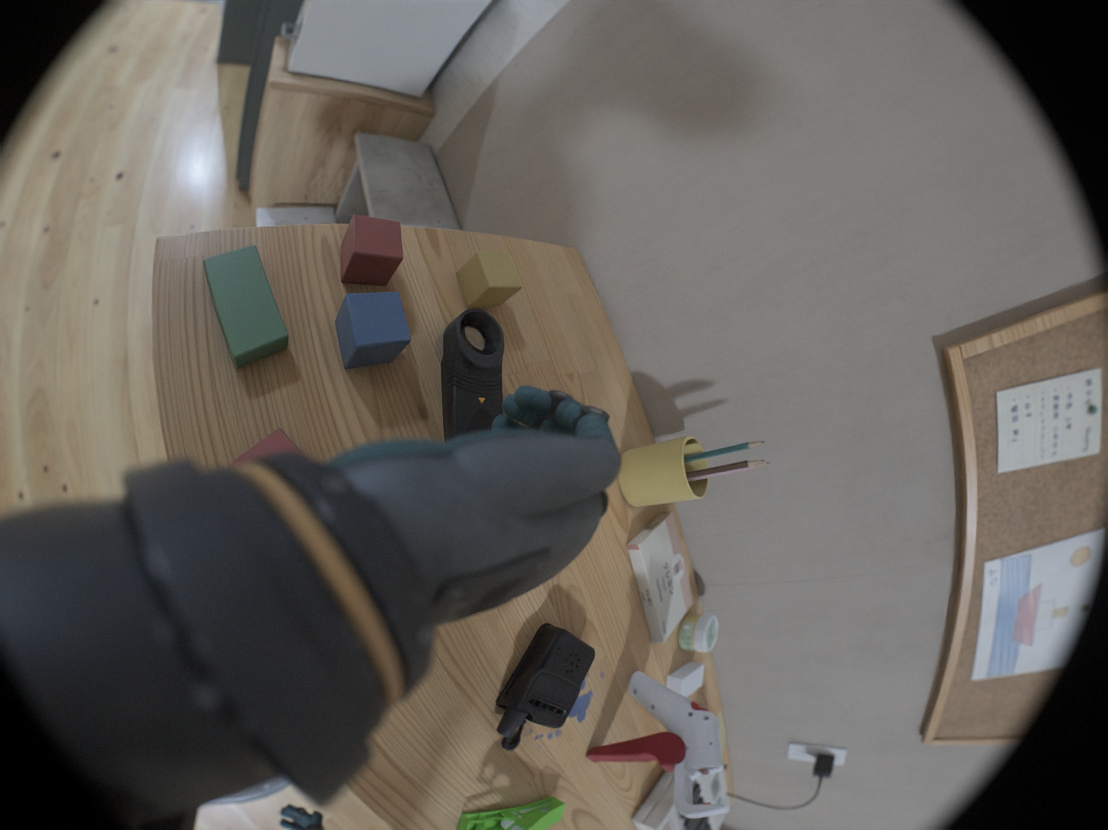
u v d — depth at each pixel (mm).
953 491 191
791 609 353
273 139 466
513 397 181
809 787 300
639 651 336
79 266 361
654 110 329
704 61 257
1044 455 101
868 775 217
